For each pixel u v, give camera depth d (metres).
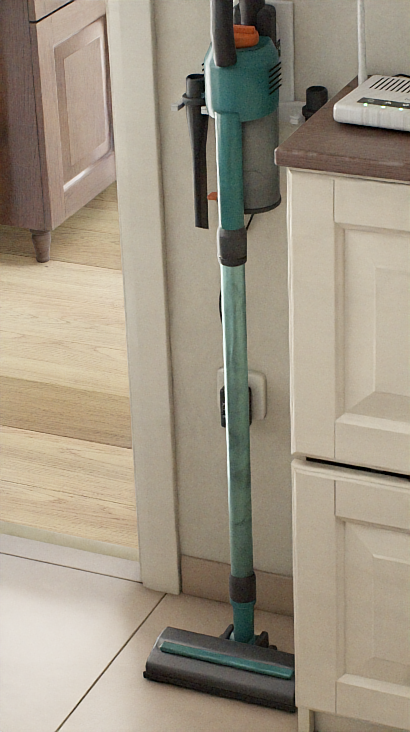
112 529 3.357
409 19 2.571
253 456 2.992
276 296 2.847
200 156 2.740
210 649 2.934
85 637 3.060
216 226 2.836
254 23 2.599
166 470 3.057
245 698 2.882
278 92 2.616
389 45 2.599
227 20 2.502
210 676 2.900
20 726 2.857
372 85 2.477
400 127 2.388
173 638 2.963
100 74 4.452
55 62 4.247
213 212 2.828
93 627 3.085
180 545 3.131
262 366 2.912
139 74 2.761
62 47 4.266
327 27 2.624
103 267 4.399
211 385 2.966
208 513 3.078
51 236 4.577
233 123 2.573
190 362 2.963
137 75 2.763
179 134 2.793
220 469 3.030
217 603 3.135
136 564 3.250
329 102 2.515
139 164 2.827
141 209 2.860
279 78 2.674
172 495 3.074
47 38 4.179
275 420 2.945
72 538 3.329
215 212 2.826
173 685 2.936
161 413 3.011
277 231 2.797
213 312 2.905
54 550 3.300
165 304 2.922
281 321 2.862
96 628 3.082
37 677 2.967
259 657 2.910
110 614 3.117
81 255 4.466
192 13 2.699
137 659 3.001
